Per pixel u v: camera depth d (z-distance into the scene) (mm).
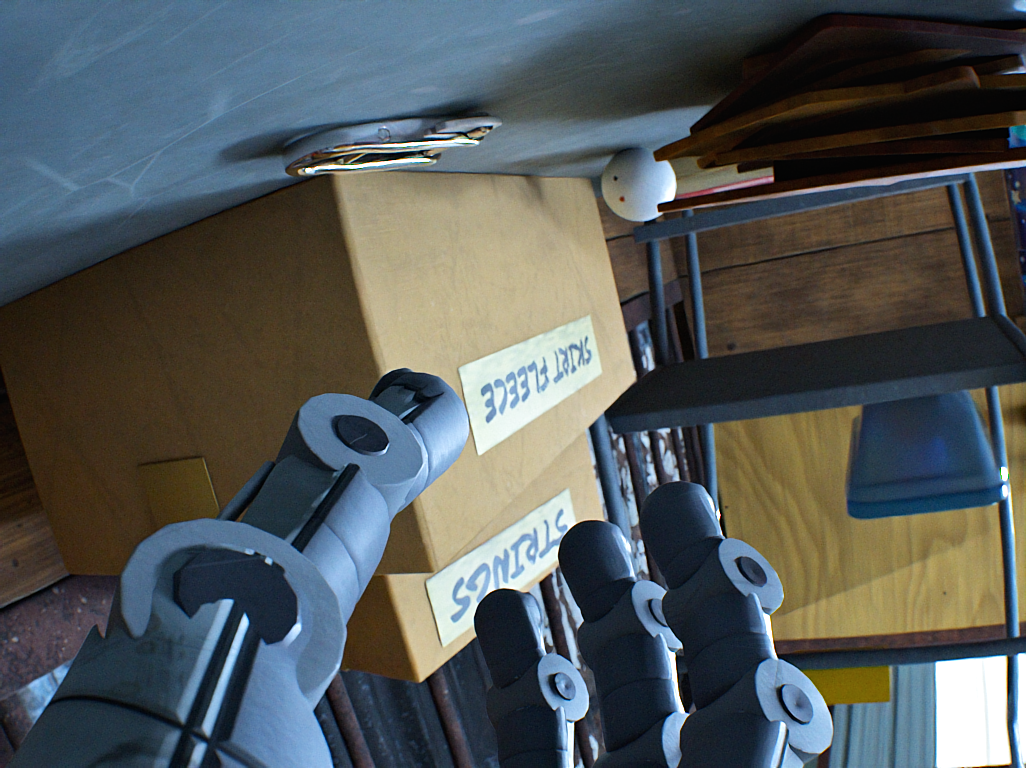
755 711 100
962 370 865
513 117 261
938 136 243
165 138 169
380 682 929
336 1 116
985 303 1690
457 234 361
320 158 206
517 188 439
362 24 131
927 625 1930
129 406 350
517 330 407
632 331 1720
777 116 215
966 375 863
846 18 183
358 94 180
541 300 445
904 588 1941
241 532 76
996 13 201
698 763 94
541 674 146
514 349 398
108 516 377
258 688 58
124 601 62
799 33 205
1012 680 1193
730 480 2108
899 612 1961
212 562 69
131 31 102
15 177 156
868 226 1785
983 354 905
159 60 118
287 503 89
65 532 399
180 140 175
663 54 207
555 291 468
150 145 170
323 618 72
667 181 422
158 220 278
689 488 139
